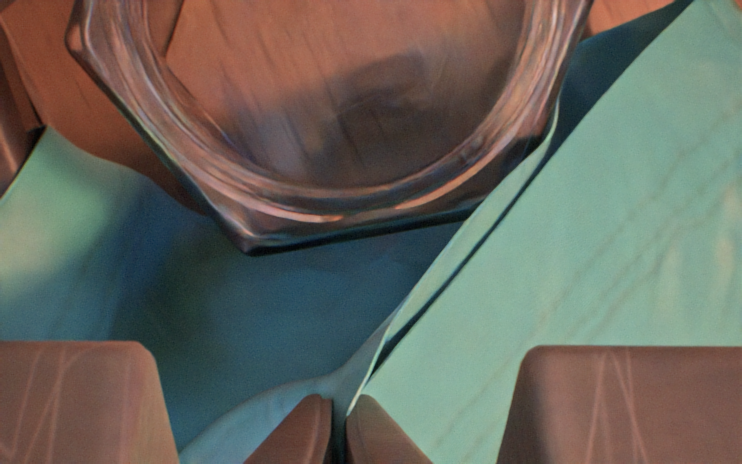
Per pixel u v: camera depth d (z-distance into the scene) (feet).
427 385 0.550
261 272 0.772
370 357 0.472
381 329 0.487
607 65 0.769
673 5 0.770
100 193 0.694
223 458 0.566
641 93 0.664
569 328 0.626
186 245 0.780
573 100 0.749
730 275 0.699
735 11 0.710
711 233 0.688
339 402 0.469
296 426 0.430
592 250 0.635
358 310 0.745
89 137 0.834
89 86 0.829
